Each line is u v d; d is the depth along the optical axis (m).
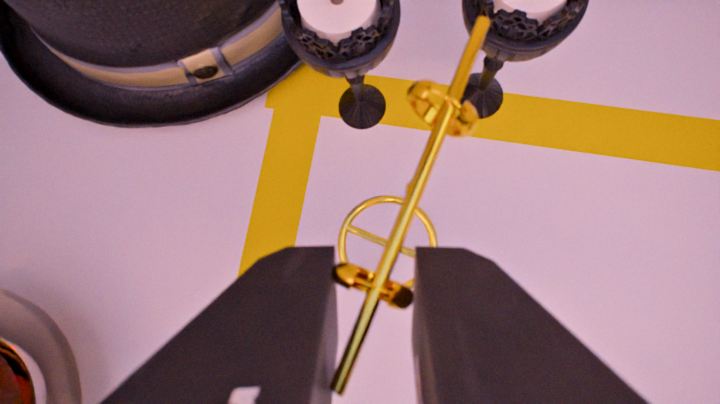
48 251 0.340
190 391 0.064
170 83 0.341
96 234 0.340
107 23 0.284
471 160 0.326
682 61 0.325
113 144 0.349
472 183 0.324
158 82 0.337
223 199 0.336
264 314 0.078
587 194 0.317
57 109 0.356
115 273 0.334
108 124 0.334
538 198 0.319
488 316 0.077
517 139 0.326
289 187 0.333
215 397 0.063
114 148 0.348
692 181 0.313
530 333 0.073
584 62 0.330
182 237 0.334
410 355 0.310
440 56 0.339
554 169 0.321
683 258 0.306
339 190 0.330
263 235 0.330
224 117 0.345
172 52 0.313
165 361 0.069
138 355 0.324
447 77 0.336
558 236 0.314
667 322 0.301
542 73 0.331
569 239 0.313
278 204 0.332
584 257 0.311
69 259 0.338
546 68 0.332
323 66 0.211
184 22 0.295
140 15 0.281
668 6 0.331
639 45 0.329
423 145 0.330
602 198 0.316
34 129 0.356
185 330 0.075
